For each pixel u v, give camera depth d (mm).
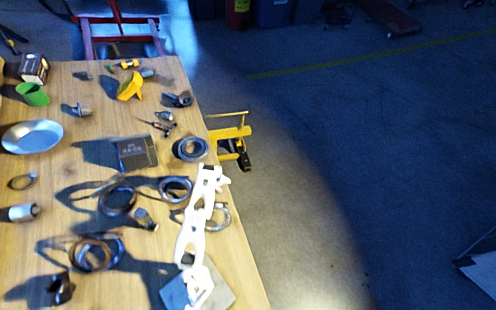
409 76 2952
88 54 2344
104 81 1161
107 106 1078
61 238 766
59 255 741
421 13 3825
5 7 2795
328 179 2023
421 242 1808
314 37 3279
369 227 1823
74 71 1173
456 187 2112
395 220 1880
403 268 1690
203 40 2980
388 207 1936
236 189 1876
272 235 1703
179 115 1096
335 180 2025
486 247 1531
